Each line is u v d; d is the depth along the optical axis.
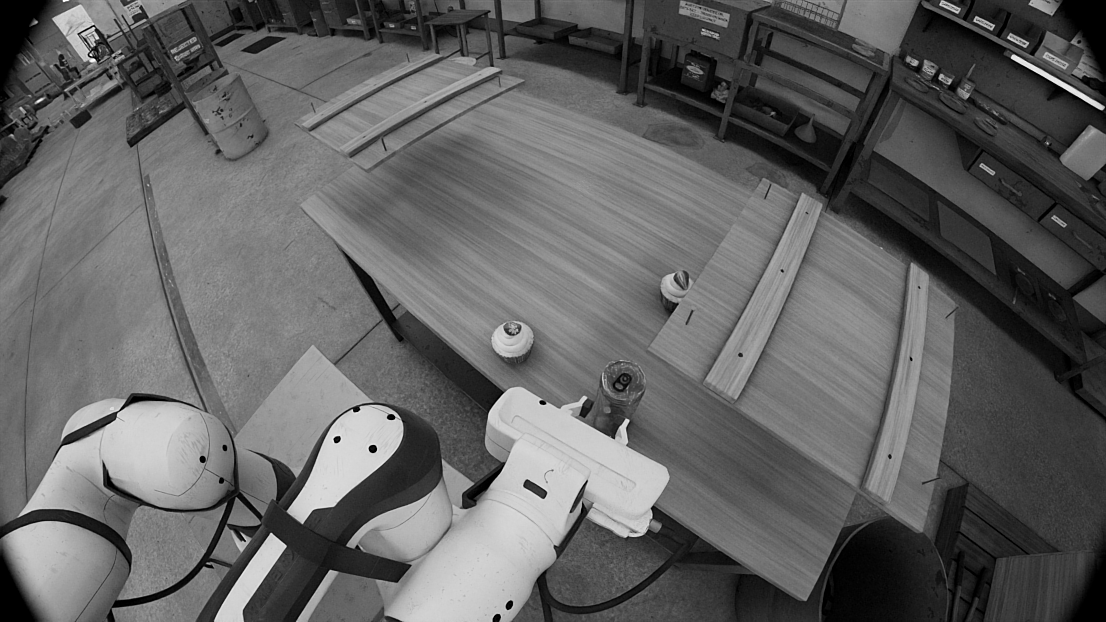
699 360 0.416
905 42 1.399
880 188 1.761
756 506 0.528
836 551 0.647
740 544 0.499
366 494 0.227
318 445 0.251
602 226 0.839
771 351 0.419
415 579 0.248
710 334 0.433
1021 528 0.828
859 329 0.430
